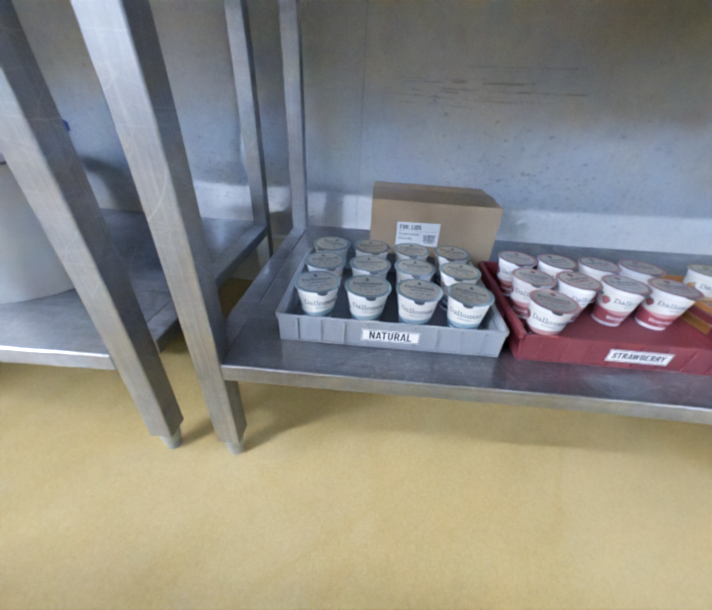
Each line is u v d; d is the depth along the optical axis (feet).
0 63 0.900
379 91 2.771
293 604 1.380
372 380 1.466
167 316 1.771
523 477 1.916
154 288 2.011
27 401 2.174
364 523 1.654
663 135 2.834
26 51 0.960
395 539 1.602
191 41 2.675
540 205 3.207
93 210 1.198
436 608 1.398
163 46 2.707
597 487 1.897
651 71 2.608
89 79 2.874
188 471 1.827
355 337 1.626
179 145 1.055
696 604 1.484
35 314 1.718
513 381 1.503
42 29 2.714
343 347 1.640
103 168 3.281
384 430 2.136
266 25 2.586
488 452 2.042
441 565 1.525
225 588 1.413
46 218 1.128
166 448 1.937
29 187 1.072
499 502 1.785
